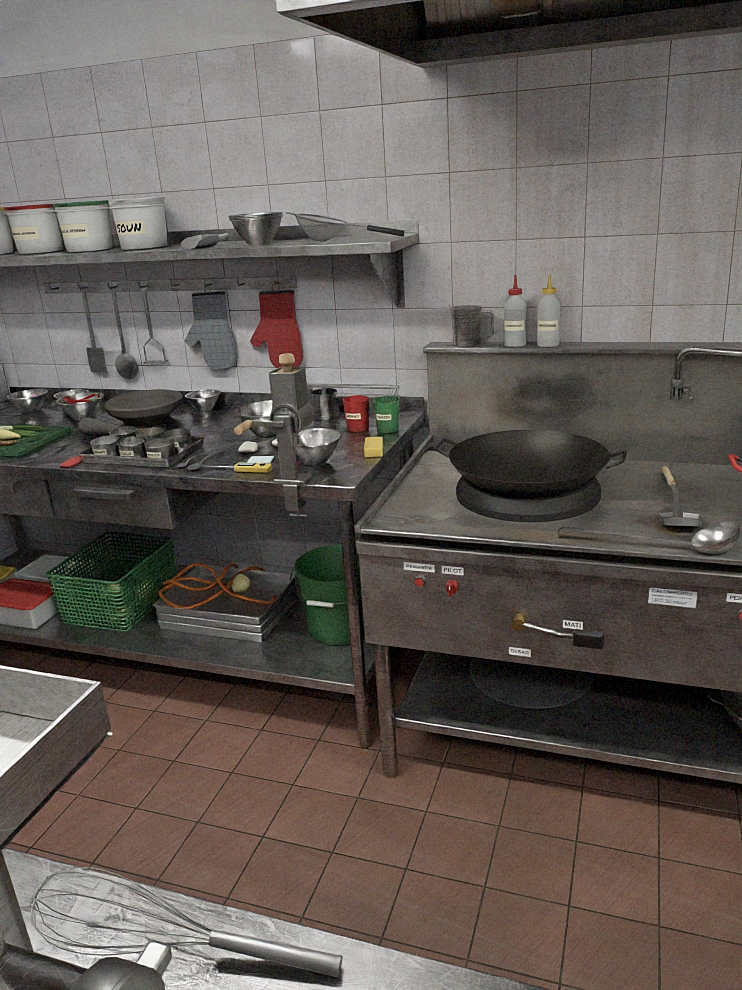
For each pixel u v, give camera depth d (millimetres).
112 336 2939
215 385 2876
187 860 2042
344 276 2564
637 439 2378
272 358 2710
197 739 2488
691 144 2115
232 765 2366
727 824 2037
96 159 2689
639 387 2319
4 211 2718
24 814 524
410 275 2493
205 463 2274
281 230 2569
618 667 1872
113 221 2758
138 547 2988
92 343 2942
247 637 2587
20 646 3076
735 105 2051
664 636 1804
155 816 2193
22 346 3092
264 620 2577
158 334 2872
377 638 2069
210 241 2434
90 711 582
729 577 1691
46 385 3127
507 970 1707
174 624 2667
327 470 2154
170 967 827
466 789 2212
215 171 2570
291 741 2450
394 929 1816
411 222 2426
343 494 2038
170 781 2319
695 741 2060
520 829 2067
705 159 2117
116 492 2274
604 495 2071
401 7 1991
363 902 1889
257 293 2685
